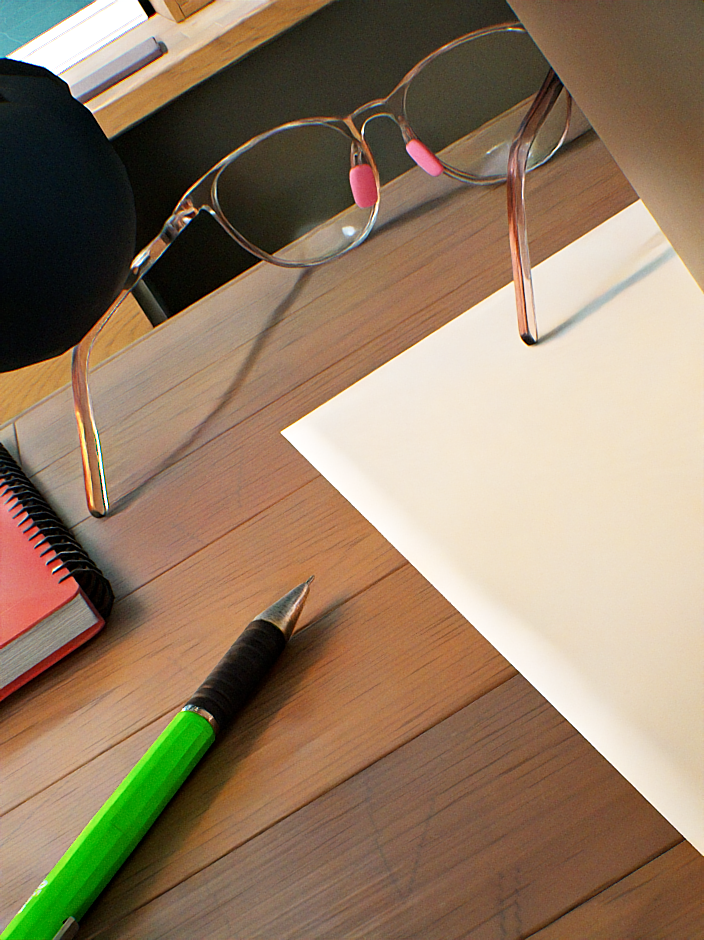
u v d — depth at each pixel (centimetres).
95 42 188.4
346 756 31.9
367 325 50.8
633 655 29.8
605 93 28.6
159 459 50.5
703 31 25.6
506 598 33.6
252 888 30.0
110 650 41.2
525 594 33.4
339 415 46.0
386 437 43.2
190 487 47.4
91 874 31.9
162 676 38.6
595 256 46.0
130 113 154.7
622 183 49.7
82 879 31.8
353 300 53.4
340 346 50.5
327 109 197.5
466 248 52.0
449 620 34.1
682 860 25.0
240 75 194.2
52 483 53.8
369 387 46.6
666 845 25.4
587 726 28.8
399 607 35.6
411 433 42.6
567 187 51.9
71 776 36.9
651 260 43.8
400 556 37.5
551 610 32.4
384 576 37.1
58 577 43.1
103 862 32.1
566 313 43.8
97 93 159.4
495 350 44.2
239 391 51.9
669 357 38.7
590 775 27.7
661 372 38.3
